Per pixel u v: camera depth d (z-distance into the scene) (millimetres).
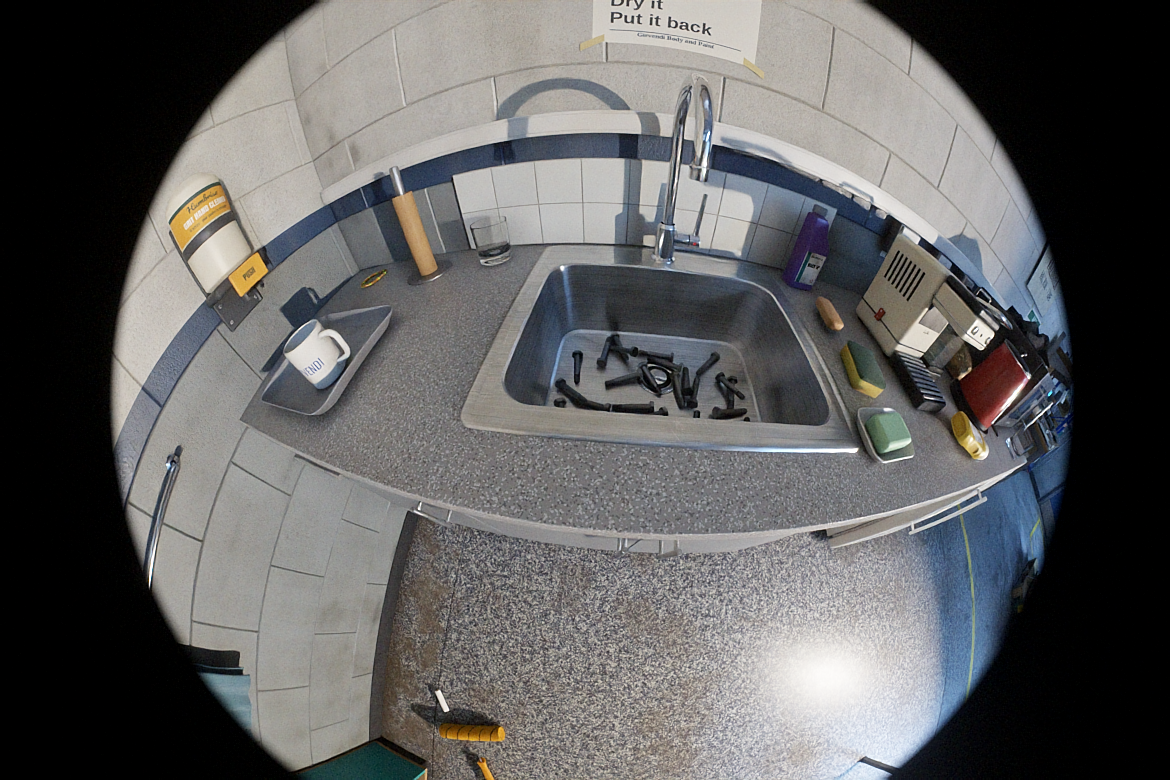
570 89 300
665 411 475
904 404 291
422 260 497
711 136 198
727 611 795
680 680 641
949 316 184
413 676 593
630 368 566
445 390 323
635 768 391
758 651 665
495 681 641
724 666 652
